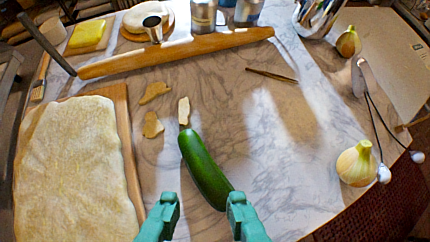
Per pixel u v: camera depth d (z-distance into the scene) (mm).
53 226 153
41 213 160
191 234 200
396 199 736
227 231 203
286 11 518
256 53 406
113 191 202
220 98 337
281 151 276
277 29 461
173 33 442
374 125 285
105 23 450
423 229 509
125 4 1467
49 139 235
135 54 343
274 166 262
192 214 219
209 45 371
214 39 371
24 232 132
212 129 301
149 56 346
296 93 344
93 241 154
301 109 322
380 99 330
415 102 355
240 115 317
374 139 273
